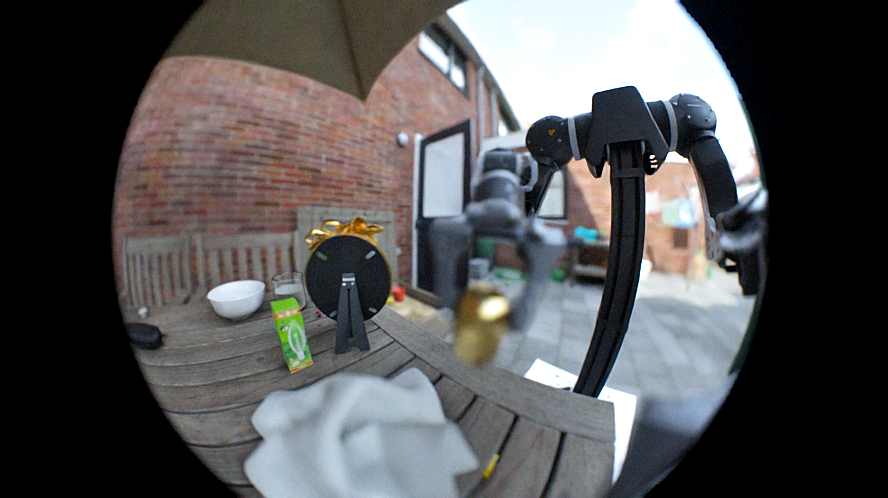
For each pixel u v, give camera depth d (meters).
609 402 0.124
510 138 3.268
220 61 0.439
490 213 0.156
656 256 2.427
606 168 2.241
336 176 1.438
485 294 0.133
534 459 0.089
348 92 0.954
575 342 1.110
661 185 2.288
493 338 0.103
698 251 1.679
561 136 0.292
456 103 2.901
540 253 0.132
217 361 0.131
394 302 1.629
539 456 0.091
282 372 0.173
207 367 0.105
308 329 0.292
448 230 0.167
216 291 0.241
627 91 0.173
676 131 0.128
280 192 1.084
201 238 0.452
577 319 1.436
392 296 1.764
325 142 1.319
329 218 1.347
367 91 0.987
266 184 0.995
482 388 0.195
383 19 0.499
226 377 0.114
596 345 0.255
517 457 0.096
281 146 1.041
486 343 0.104
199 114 0.475
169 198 0.408
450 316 0.125
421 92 2.184
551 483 0.057
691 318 0.788
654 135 0.157
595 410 0.122
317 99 1.188
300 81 1.032
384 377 0.214
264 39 0.369
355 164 1.573
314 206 1.308
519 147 3.206
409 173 2.142
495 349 0.106
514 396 0.176
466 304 0.113
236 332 0.211
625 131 0.195
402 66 1.862
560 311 1.639
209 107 0.525
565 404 0.146
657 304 1.317
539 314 1.624
